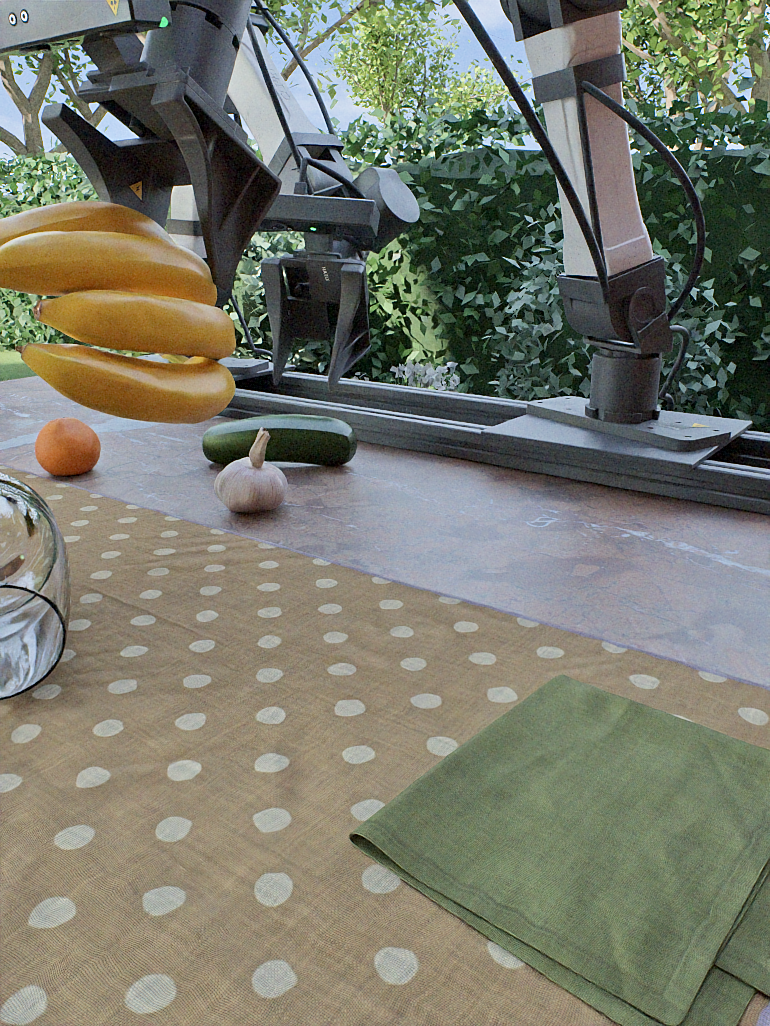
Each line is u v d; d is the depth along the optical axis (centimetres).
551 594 49.8
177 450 83.4
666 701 38.1
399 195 84.3
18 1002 22.9
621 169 66.3
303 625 45.7
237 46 52.5
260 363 108.9
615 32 61.5
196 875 27.7
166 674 40.6
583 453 71.6
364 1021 22.4
